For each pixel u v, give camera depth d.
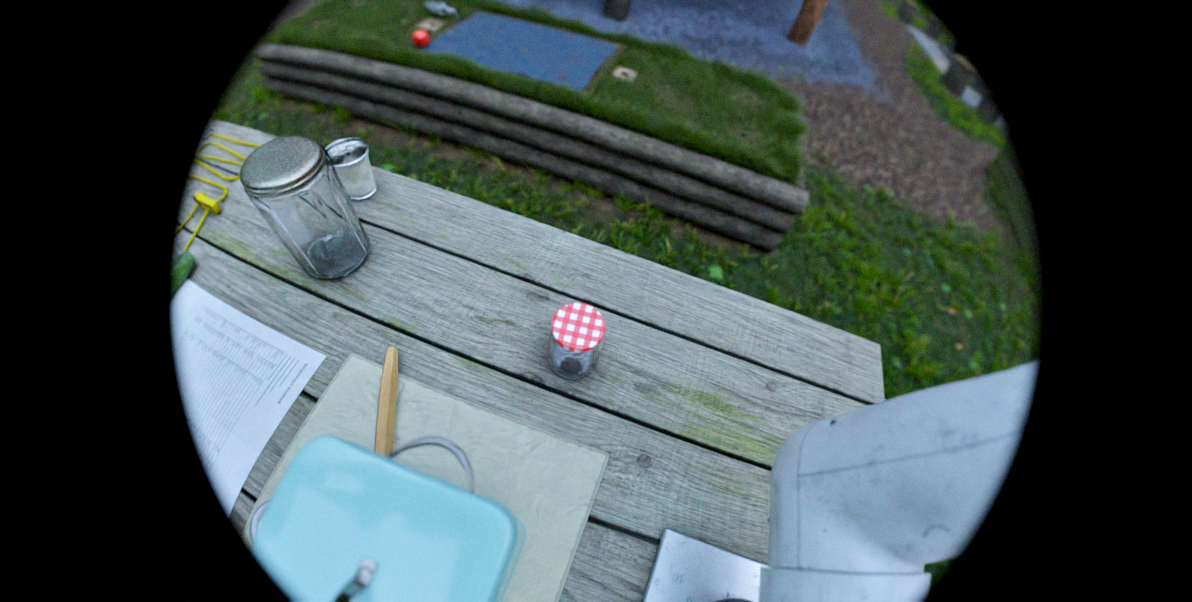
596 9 3.154
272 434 0.424
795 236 1.875
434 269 0.593
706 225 1.745
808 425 0.325
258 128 1.760
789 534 0.268
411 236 0.623
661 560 0.414
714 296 0.649
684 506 0.461
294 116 1.843
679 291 0.643
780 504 0.291
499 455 0.461
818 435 0.293
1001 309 1.880
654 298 0.627
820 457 0.274
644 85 1.760
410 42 1.705
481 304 0.572
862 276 1.774
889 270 1.856
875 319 1.662
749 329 0.622
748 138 1.649
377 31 1.746
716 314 0.629
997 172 2.705
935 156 2.741
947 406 0.209
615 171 1.690
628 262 0.661
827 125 2.620
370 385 0.480
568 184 1.781
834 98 2.923
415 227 0.633
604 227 1.709
